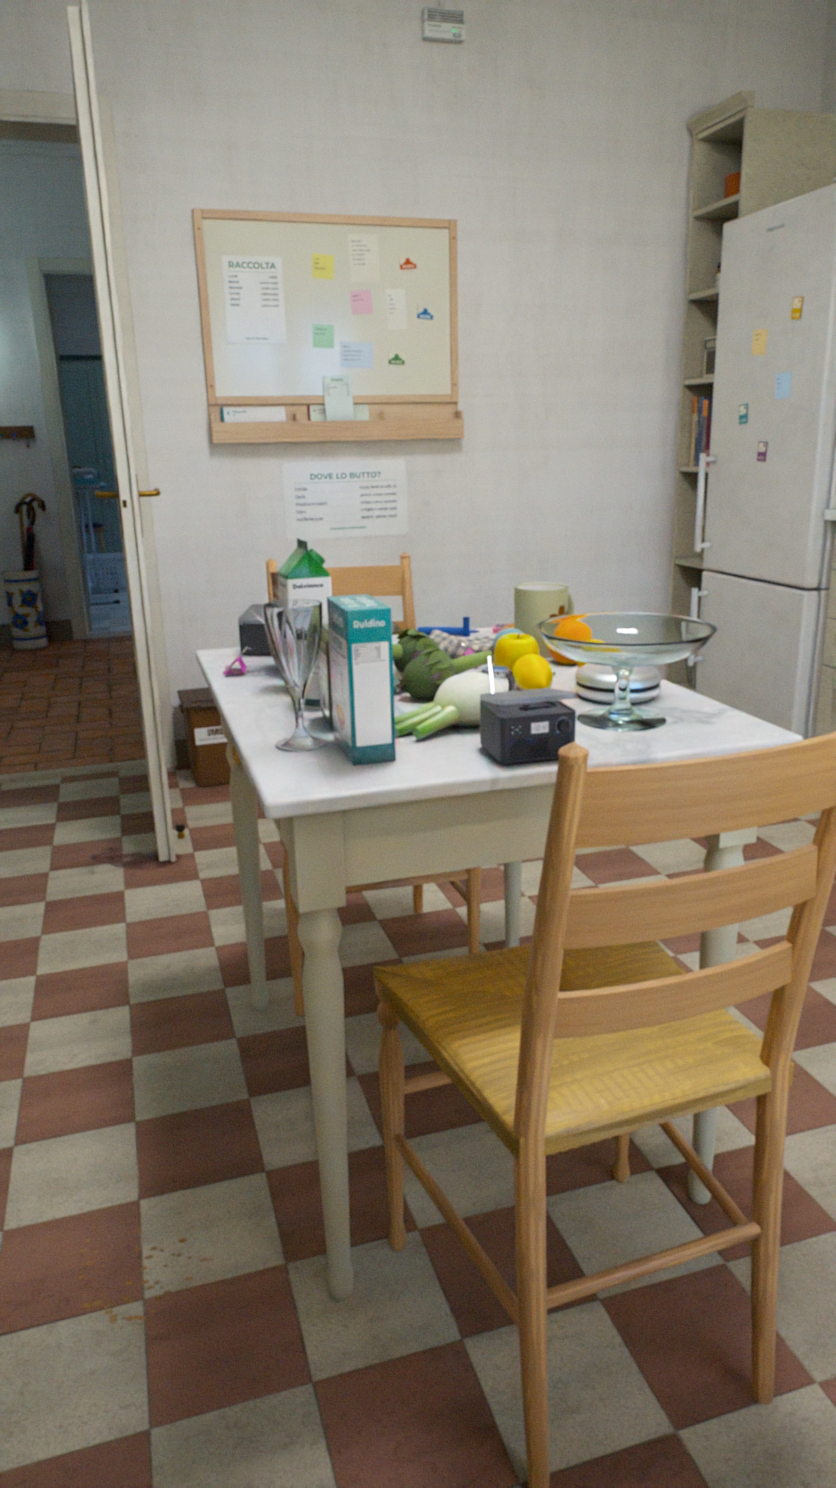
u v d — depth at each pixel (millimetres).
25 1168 1637
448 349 3553
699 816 871
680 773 853
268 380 3401
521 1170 1014
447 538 3758
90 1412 1219
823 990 2106
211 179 3194
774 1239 1158
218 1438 1184
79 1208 1548
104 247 2358
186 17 3053
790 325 3055
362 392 3505
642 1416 1199
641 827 860
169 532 3454
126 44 3026
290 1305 1365
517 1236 1042
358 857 1189
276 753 1258
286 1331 1325
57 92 3008
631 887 908
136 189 3140
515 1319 1096
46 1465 1157
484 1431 1185
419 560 3749
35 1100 1807
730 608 3514
